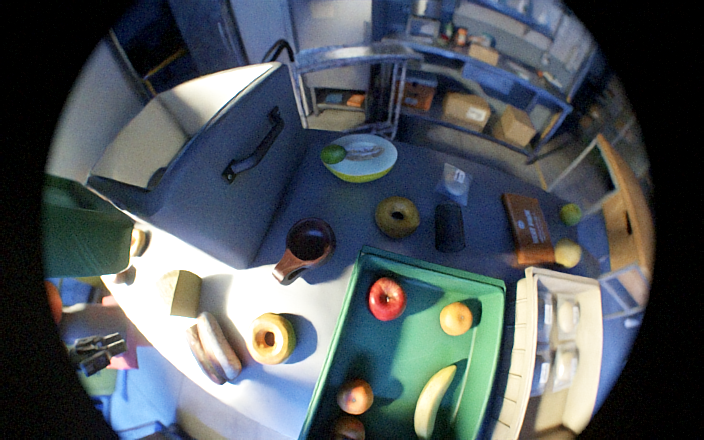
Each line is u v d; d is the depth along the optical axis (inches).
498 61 43.46
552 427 6.19
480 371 9.43
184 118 19.49
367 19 38.70
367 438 9.08
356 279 11.64
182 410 29.63
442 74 67.50
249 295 14.61
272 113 12.87
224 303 14.24
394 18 51.88
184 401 31.20
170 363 36.05
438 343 12.09
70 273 2.37
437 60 62.63
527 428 7.14
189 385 33.88
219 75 13.62
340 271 15.43
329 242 15.45
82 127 9.16
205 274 15.40
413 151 21.35
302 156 20.75
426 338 12.34
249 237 14.51
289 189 19.31
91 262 3.32
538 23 24.99
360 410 8.99
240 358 12.22
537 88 36.82
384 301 11.66
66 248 2.25
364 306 13.66
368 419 9.82
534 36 33.55
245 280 15.19
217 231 10.82
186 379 34.59
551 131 46.28
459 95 61.48
